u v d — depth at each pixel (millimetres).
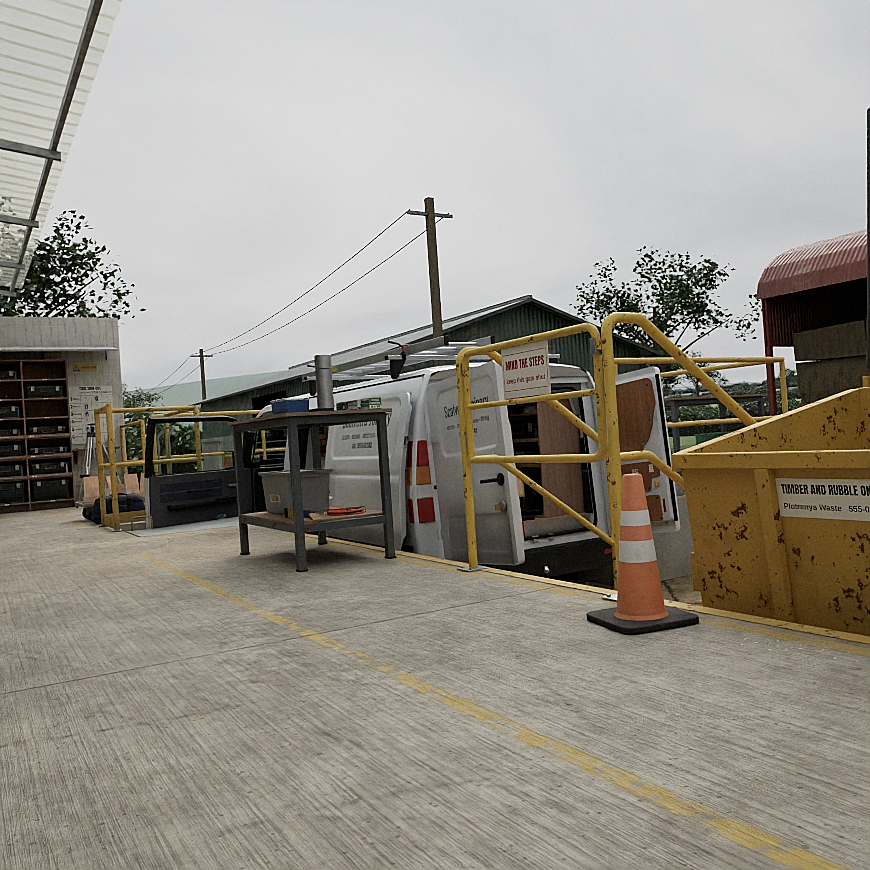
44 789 1507
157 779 1526
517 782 1415
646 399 5278
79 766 1613
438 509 5035
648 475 5257
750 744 1505
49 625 3034
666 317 38149
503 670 2092
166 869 1188
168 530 6526
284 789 1448
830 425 3226
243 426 4572
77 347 10806
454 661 2206
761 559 2574
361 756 1580
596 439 4079
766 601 2587
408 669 2159
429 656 2274
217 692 2060
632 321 2908
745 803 1274
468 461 3670
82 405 11104
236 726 1797
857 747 1452
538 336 3162
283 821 1323
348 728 1741
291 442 3931
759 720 1620
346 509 4212
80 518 8509
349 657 2318
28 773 1590
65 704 2033
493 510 4358
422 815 1314
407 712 1819
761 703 1716
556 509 5657
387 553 4191
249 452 7794
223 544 5312
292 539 5342
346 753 1600
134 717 1900
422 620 2728
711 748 1500
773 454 2436
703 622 2439
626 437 5435
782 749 1470
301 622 2820
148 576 4117
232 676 2199
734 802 1281
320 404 4044
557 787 1383
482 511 4465
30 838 1310
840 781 1323
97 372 11239
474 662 2183
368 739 1668
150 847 1259
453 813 1313
